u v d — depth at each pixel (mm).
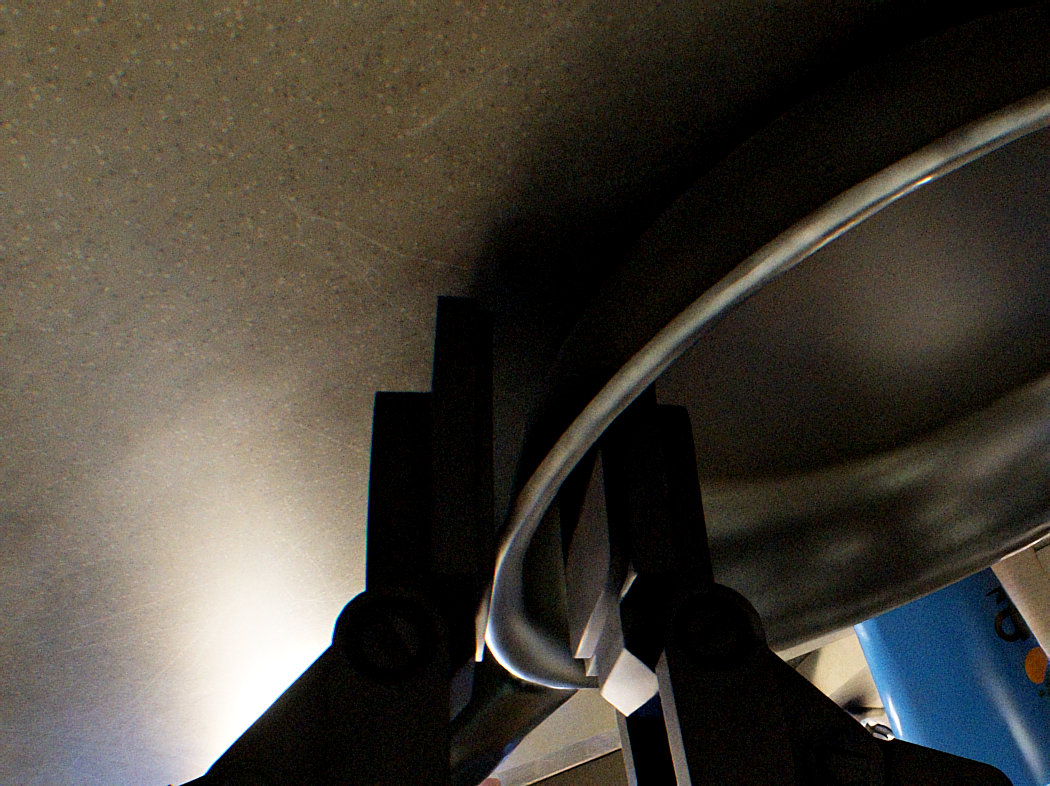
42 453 86
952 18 97
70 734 155
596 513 100
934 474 247
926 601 378
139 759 187
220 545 129
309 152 74
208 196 71
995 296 171
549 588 155
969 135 64
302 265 87
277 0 56
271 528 134
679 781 92
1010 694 372
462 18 69
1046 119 64
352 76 68
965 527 256
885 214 128
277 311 92
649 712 106
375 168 81
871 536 249
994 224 143
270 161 72
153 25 51
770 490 220
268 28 58
